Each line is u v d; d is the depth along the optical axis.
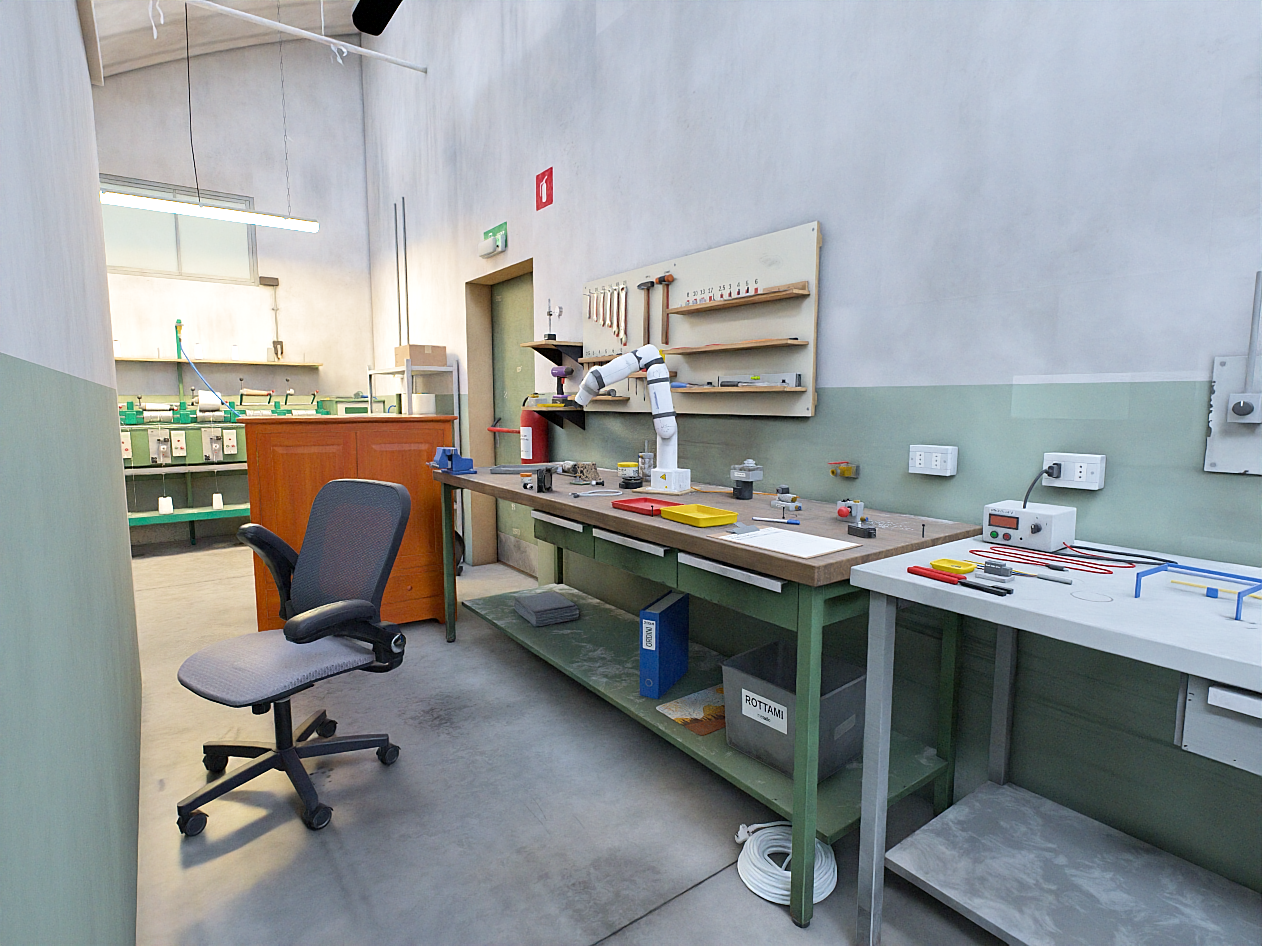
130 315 5.541
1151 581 1.294
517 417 4.653
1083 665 1.686
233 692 1.870
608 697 2.354
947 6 1.854
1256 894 1.406
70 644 0.883
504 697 2.781
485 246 4.272
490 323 4.875
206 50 5.636
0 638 0.517
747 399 2.531
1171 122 1.473
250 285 6.045
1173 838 1.556
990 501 1.847
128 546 2.688
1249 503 1.409
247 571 4.819
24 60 0.890
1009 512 1.587
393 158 5.831
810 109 2.248
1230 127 1.395
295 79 6.104
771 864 1.723
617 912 1.614
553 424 3.824
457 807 2.030
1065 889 1.421
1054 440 1.706
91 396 1.516
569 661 2.660
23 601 0.612
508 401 4.753
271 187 6.067
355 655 2.086
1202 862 1.514
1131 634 1.006
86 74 2.378
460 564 5.026
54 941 0.627
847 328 2.186
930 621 2.016
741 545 1.614
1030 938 1.292
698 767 2.252
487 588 4.387
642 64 2.957
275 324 6.184
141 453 5.244
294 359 6.305
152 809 2.019
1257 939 1.289
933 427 1.968
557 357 3.673
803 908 1.555
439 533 3.630
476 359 4.835
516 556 4.810
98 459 1.570
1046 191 1.684
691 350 2.609
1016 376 1.771
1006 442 1.803
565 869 1.762
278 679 1.890
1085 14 1.591
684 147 2.769
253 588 4.385
